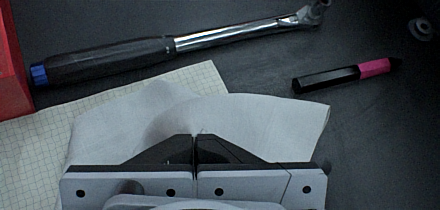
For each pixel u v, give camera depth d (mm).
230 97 274
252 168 129
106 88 316
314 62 362
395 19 405
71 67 295
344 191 311
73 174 123
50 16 337
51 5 342
